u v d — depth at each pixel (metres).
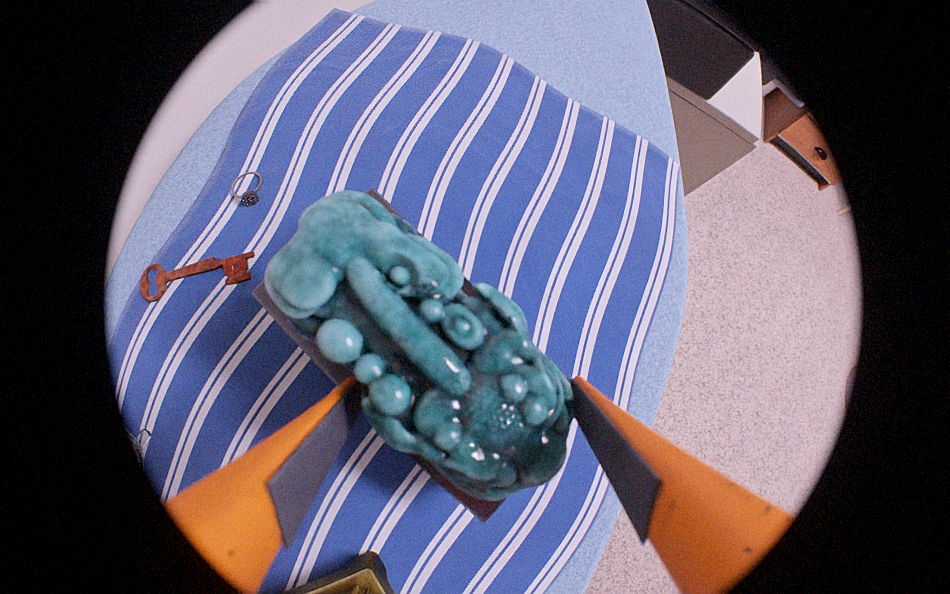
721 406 1.168
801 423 1.218
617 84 0.241
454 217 0.200
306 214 0.091
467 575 0.165
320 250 0.088
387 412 0.086
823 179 1.473
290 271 0.086
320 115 0.199
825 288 1.376
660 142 0.236
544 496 0.178
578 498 0.181
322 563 0.155
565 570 0.173
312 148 0.194
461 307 0.094
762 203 1.390
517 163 0.213
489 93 0.220
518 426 0.090
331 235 0.090
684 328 1.200
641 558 1.021
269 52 0.276
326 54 0.208
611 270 0.209
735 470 1.131
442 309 0.092
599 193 0.219
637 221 0.219
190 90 0.216
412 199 0.198
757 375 1.218
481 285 0.097
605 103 0.235
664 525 0.057
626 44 0.252
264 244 0.180
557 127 0.223
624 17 0.260
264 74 0.199
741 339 1.234
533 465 0.090
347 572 0.144
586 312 0.202
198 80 0.218
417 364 0.089
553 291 0.201
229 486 0.053
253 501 0.053
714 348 1.206
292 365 0.171
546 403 0.093
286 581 0.150
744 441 1.158
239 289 0.174
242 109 0.190
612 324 0.203
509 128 0.217
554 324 0.197
